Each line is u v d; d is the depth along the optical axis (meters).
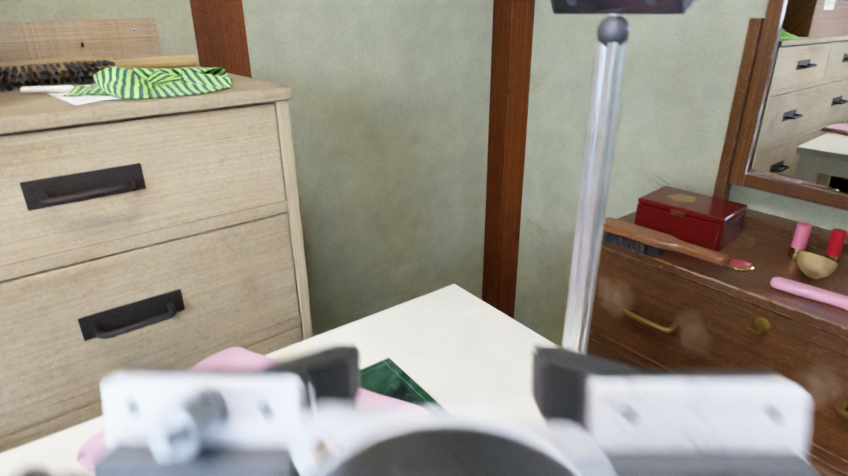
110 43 0.938
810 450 0.827
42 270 0.613
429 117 1.461
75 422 0.689
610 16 0.442
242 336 0.807
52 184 0.592
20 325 0.616
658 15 1.197
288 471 0.101
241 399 0.109
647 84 1.260
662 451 0.105
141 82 0.661
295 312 0.852
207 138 0.684
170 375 0.114
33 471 0.106
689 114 1.198
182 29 1.019
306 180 1.286
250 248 0.769
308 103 1.228
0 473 0.478
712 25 1.111
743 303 0.858
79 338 0.661
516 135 1.637
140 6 0.964
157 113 0.632
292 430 0.109
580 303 0.543
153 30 0.974
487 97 1.573
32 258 0.605
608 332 1.097
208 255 0.733
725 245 0.998
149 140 0.642
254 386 0.108
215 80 0.739
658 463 0.100
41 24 0.869
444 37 1.409
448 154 1.546
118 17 0.948
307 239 1.339
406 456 0.070
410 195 1.505
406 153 1.450
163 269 0.701
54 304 0.632
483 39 1.494
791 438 0.104
